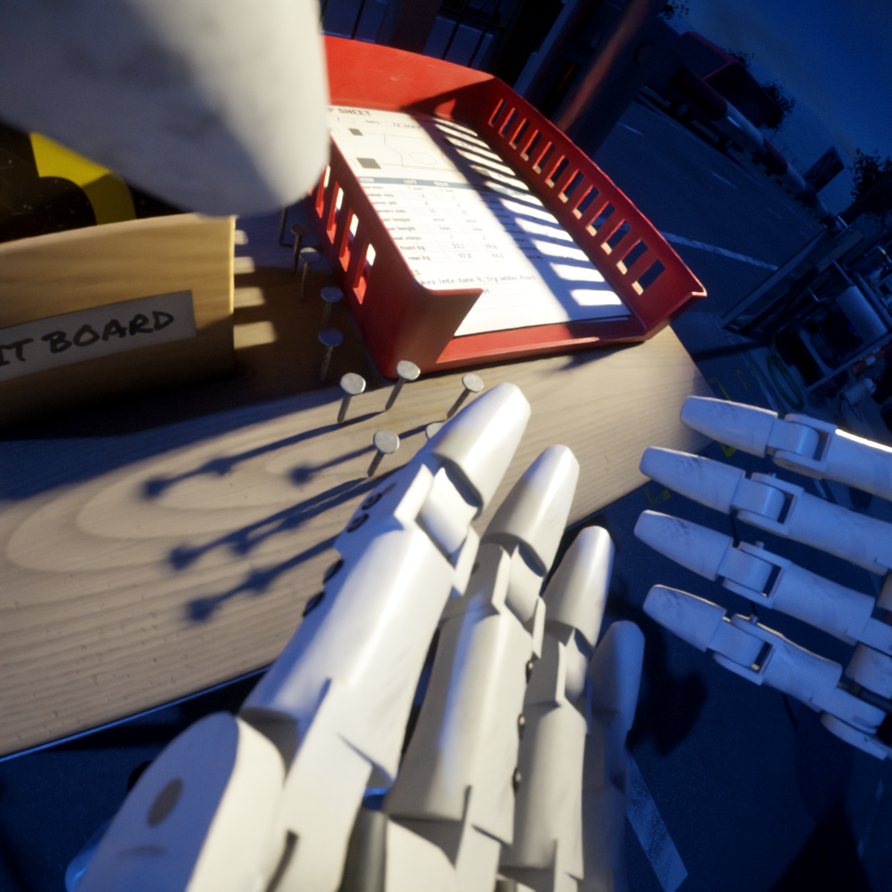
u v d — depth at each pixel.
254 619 0.139
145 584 0.128
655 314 0.321
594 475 0.236
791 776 1.121
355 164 0.278
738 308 2.282
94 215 0.118
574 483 0.091
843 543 0.085
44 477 0.125
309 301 0.212
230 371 0.171
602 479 0.238
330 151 0.185
